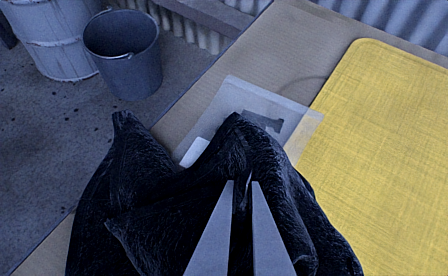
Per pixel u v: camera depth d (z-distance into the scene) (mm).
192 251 204
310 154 308
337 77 363
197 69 1526
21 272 247
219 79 359
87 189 280
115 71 1239
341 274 214
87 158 1255
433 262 258
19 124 1328
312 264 192
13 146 1272
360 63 376
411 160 308
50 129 1320
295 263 200
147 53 1231
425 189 292
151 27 1344
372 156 309
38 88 1433
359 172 299
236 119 263
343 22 420
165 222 222
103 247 250
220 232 161
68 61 1362
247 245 206
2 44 1572
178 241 210
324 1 1056
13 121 1335
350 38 403
